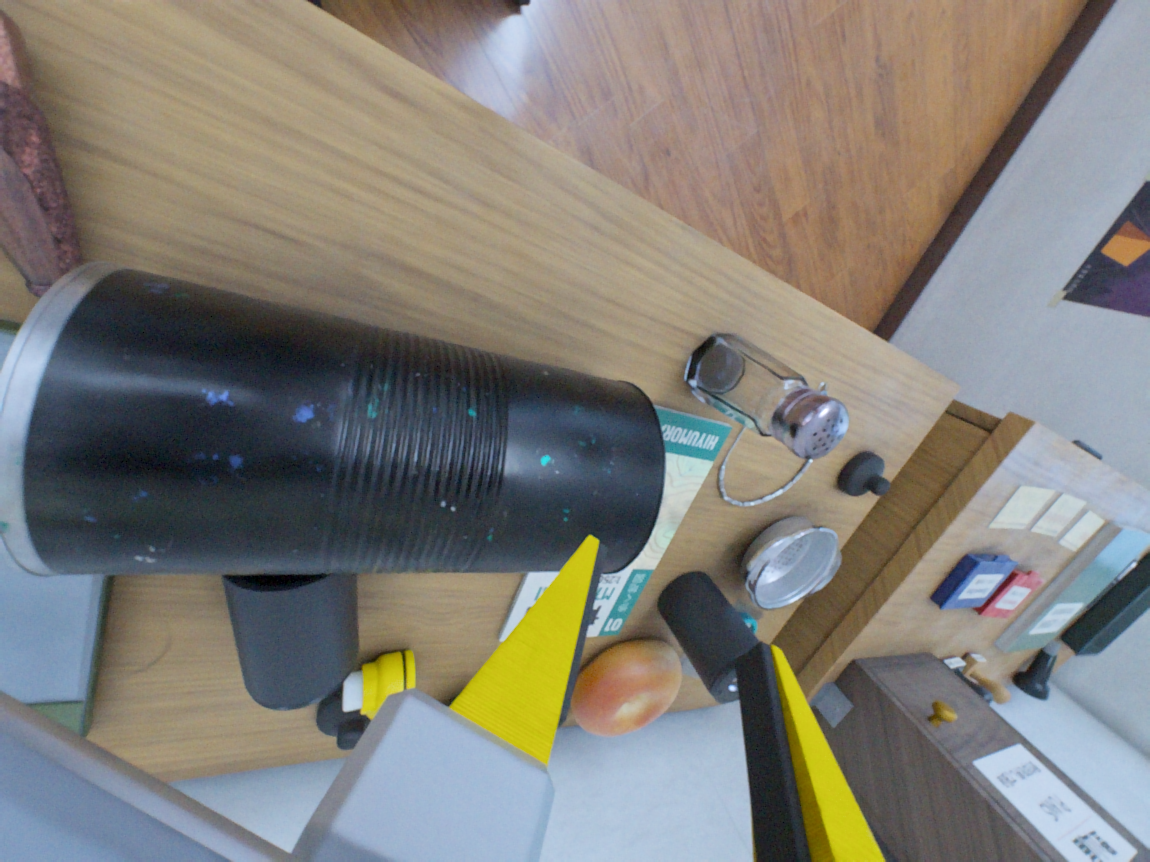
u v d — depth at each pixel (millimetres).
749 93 1071
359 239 196
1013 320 1289
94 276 128
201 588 244
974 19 1191
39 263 154
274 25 157
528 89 911
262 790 327
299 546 144
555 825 385
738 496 376
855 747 514
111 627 236
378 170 187
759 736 63
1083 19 1291
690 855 408
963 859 421
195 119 161
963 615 610
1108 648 1021
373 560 160
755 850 54
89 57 146
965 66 1247
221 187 172
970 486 452
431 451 152
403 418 149
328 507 141
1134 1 1212
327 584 213
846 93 1159
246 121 166
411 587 296
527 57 886
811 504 421
